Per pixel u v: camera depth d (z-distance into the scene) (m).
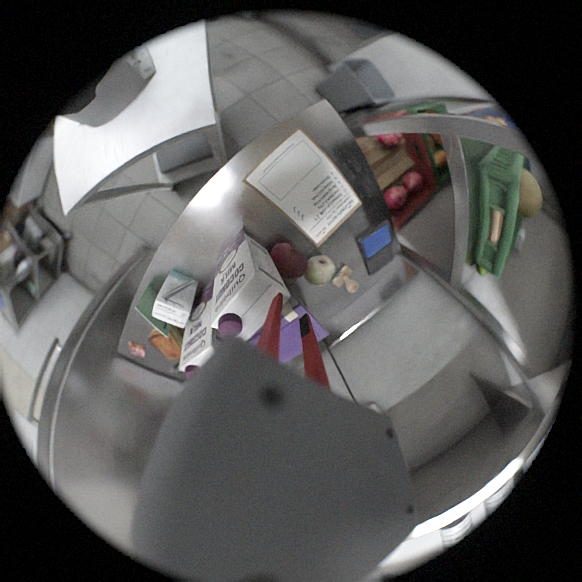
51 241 0.360
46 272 0.421
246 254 0.216
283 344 0.408
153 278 0.318
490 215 0.121
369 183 0.303
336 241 0.388
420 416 0.269
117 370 0.383
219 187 0.252
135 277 0.692
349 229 0.375
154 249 0.964
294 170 0.259
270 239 0.347
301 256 0.328
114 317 0.480
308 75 0.383
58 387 0.138
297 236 0.358
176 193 0.794
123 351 0.414
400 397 0.334
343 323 0.538
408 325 0.412
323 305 0.518
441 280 0.358
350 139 0.228
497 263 0.150
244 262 0.207
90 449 0.123
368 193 0.320
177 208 0.858
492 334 0.198
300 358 0.580
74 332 0.280
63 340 0.488
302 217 0.327
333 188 0.297
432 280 0.405
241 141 0.700
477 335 0.243
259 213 0.305
